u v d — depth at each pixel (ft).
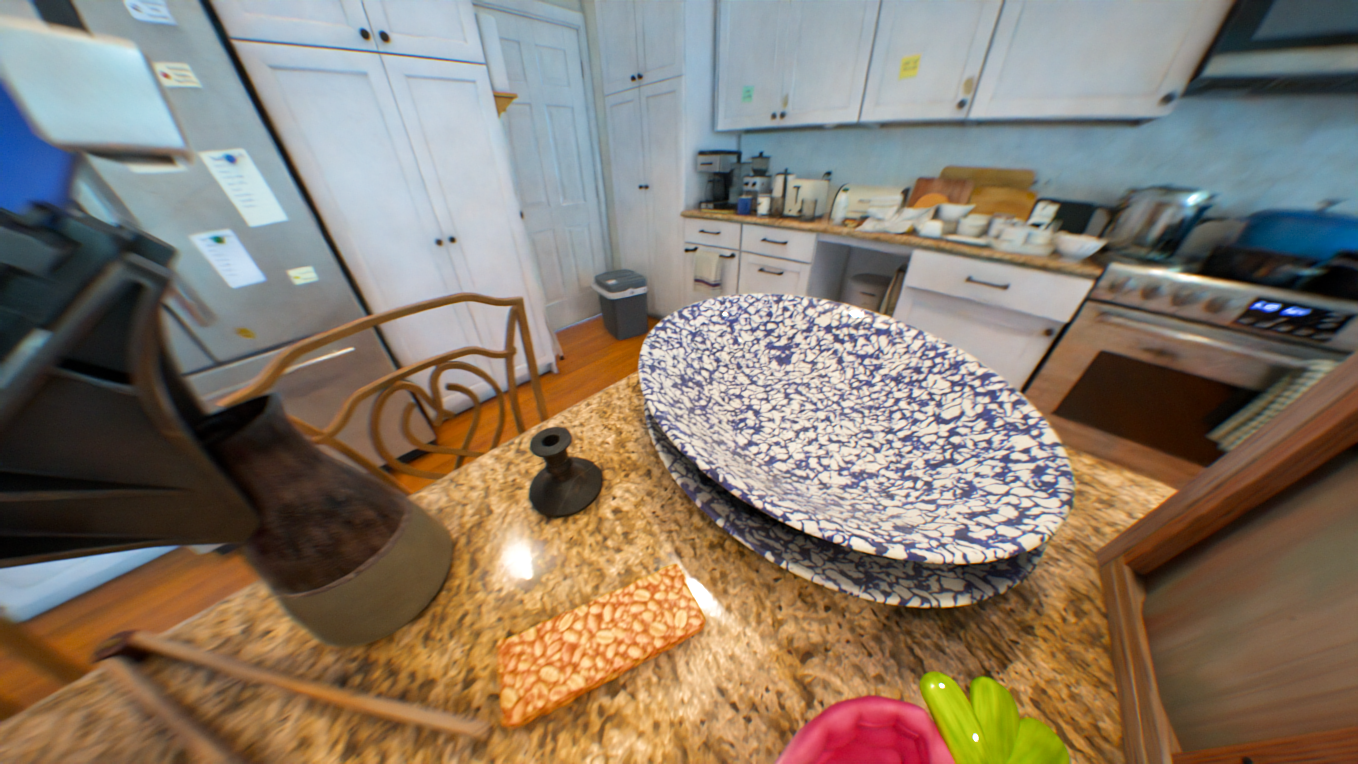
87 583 3.239
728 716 0.519
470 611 0.660
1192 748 0.392
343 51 3.157
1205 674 0.408
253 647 0.582
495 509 0.876
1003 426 0.788
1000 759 0.338
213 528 0.384
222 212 2.694
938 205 4.747
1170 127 3.303
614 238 8.871
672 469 0.806
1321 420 0.380
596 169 7.946
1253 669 0.360
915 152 5.197
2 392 0.210
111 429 0.288
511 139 6.385
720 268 6.660
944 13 3.635
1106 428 3.608
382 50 3.370
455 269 4.931
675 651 0.604
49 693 2.465
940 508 0.656
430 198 4.324
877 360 1.212
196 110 2.363
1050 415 3.938
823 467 0.898
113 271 0.238
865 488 0.819
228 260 2.835
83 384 0.265
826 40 4.579
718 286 6.887
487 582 0.712
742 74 5.617
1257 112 2.842
